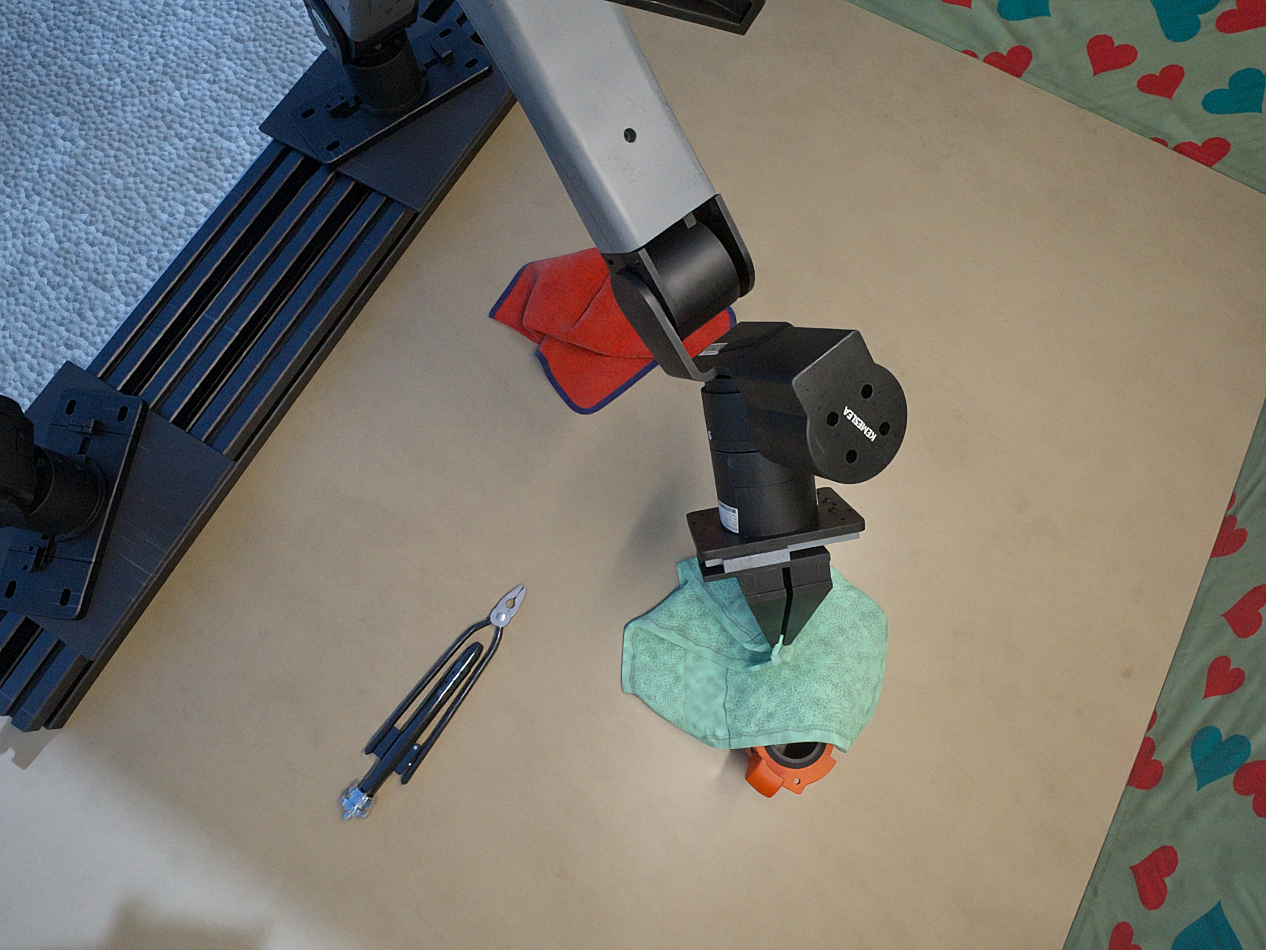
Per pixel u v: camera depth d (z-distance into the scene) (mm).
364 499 623
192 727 575
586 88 328
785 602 439
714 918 543
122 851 552
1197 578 609
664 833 558
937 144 716
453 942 538
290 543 613
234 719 577
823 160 711
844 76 737
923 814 562
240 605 600
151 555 563
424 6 707
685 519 620
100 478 561
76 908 541
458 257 682
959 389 651
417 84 648
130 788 564
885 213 696
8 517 478
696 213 387
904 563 611
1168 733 553
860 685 527
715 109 725
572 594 604
